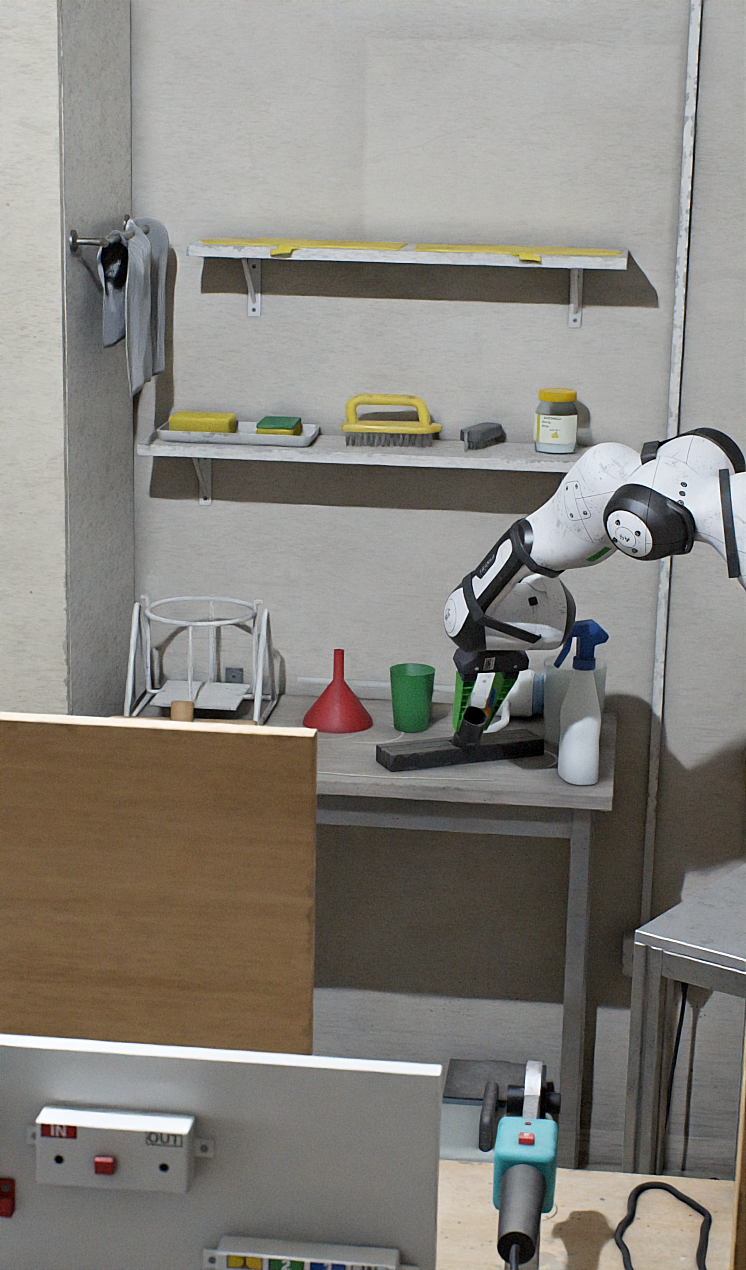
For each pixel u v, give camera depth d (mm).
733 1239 1732
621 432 3636
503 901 3865
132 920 1709
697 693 3731
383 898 3890
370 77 3540
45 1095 1621
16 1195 1645
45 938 1721
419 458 3523
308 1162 1610
